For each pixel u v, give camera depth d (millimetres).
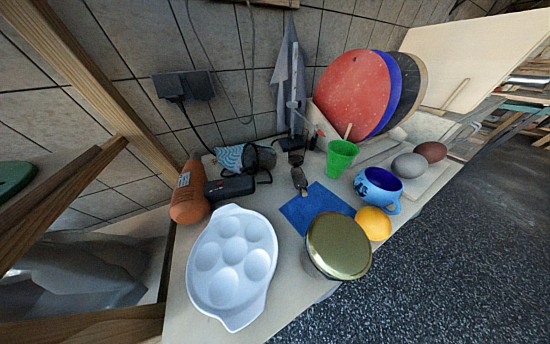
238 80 387
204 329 158
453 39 425
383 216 211
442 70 470
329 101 430
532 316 584
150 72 288
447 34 433
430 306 643
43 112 246
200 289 177
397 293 692
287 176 382
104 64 248
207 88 321
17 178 140
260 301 159
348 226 125
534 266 738
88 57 212
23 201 126
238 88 401
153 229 343
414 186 323
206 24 281
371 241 237
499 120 2323
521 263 755
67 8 193
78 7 197
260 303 157
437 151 346
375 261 819
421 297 673
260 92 441
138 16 232
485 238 884
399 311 637
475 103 424
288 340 581
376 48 537
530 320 575
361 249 109
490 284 691
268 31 341
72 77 201
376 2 414
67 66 192
